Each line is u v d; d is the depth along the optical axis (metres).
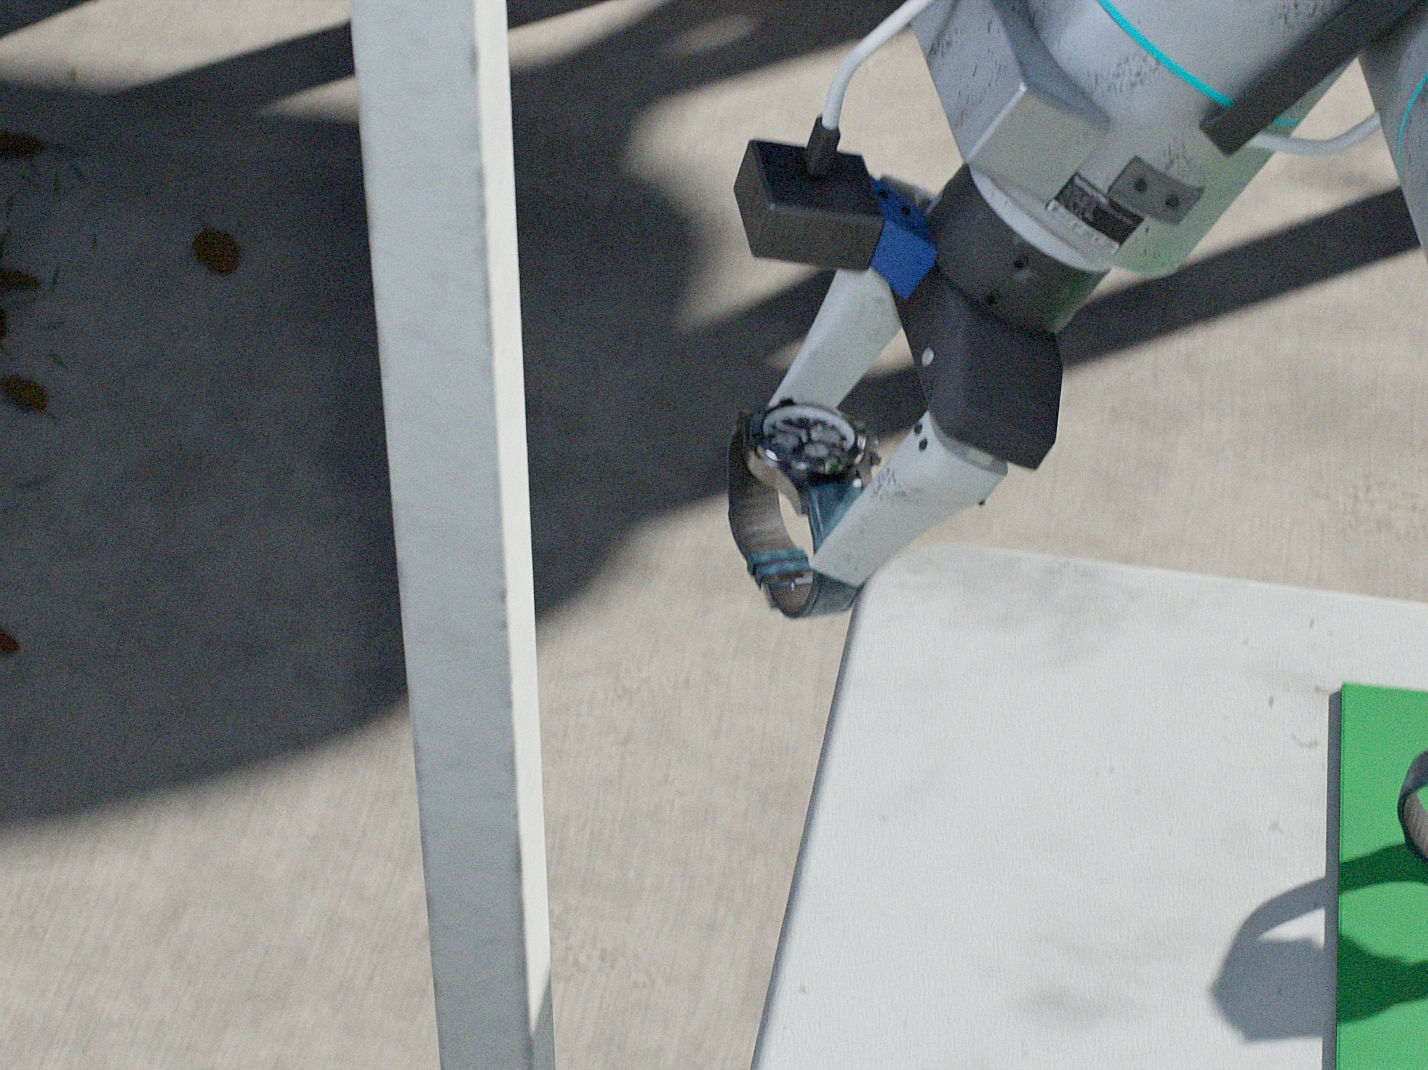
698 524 2.670
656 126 3.037
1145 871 1.447
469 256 0.820
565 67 3.100
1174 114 1.114
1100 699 1.519
